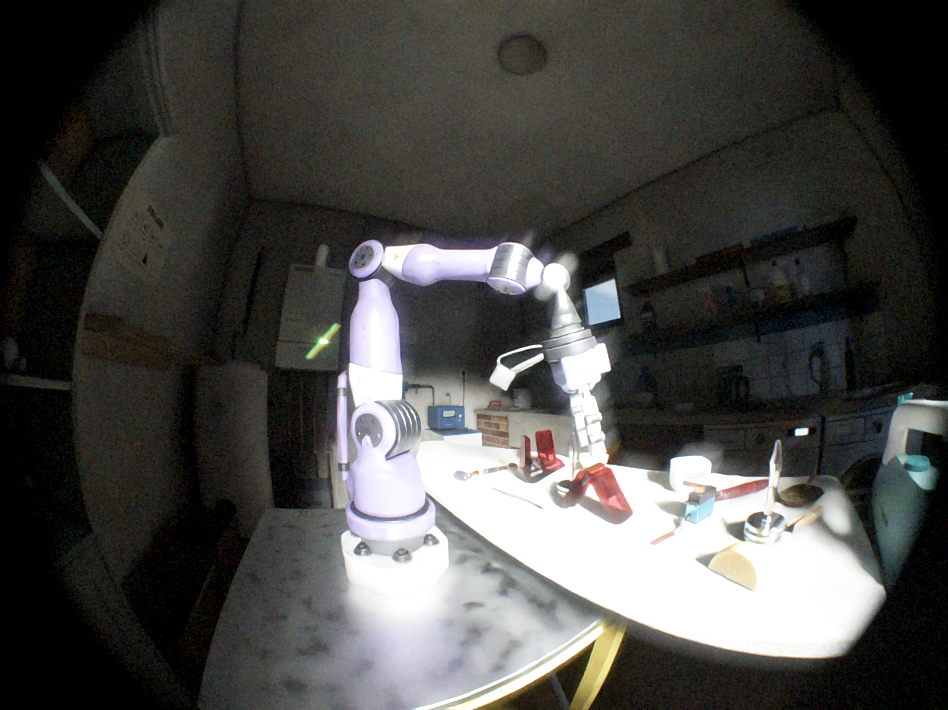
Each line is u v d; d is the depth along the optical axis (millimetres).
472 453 755
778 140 624
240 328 1577
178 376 942
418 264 322
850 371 417
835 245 487
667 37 466
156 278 646
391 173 1743
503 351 2851
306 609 165
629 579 158
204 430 990
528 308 2972
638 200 1786
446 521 450
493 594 237
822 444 408
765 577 73
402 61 835
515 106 1179
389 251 338
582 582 177
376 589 225
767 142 710
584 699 154
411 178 1825
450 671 119
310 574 231
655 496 319
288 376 1690
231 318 1539
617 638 184
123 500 306
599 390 2111
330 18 466
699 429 972
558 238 2607
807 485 144
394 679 102
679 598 109
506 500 393
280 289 1782
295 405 1750
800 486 153
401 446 299
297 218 1886
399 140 1427
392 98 1079
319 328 1645
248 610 126
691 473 298
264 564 217
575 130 1316
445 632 171
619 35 569
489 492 433
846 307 477
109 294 337
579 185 1866
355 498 281
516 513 340
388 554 259
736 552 108
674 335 1575
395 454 301
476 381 2625
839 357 532
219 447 1017
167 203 572
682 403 1092
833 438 356
